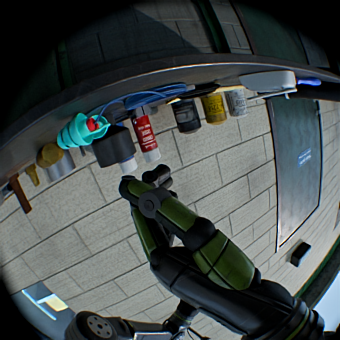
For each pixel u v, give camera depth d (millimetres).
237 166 1066
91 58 519
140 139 642
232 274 97
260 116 1037
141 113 369
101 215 779
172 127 814
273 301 92
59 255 718
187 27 637
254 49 837
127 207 830
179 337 417
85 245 781
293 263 1965
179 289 105
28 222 598
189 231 106
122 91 123
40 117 74
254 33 802
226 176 1049
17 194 311
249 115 994
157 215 111
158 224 126
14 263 577
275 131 1124
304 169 1492
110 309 958
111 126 269
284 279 2186
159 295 1108
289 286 2489
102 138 256
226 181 1060
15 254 577
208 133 906
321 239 2613
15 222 556
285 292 102
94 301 886
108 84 89
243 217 1233
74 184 678
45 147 201
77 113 125
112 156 270
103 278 875
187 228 107
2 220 511
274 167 1242
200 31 674
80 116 132
